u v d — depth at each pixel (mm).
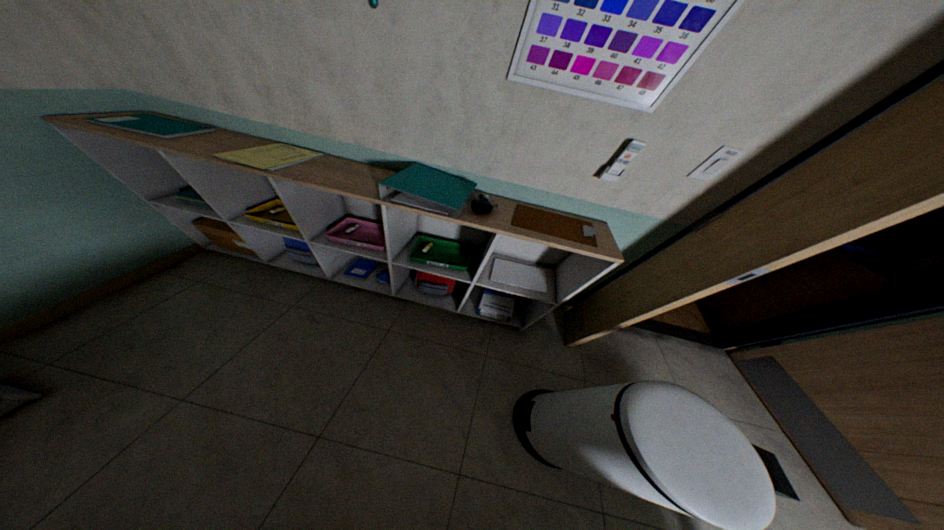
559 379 1251
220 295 1273
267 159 841
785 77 550
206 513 712
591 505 884
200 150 816
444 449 934
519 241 1183
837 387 1138
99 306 1117
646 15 516
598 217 978
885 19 460
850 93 549
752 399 1371
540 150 807
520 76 650
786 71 542
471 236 1231
